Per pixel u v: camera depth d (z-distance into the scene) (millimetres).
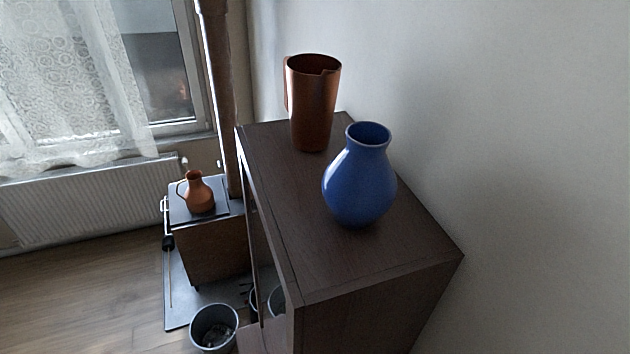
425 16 574
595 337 399
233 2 2070
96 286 2480
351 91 901
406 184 729
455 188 583
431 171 638
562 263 421
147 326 2280
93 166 2271
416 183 692
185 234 2056
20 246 2526
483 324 580
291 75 682
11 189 2194
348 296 532
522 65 423
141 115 2167
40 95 1938
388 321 666
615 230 357
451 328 671
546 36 388
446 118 572
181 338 2233
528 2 400
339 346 658
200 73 2322
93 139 2173
